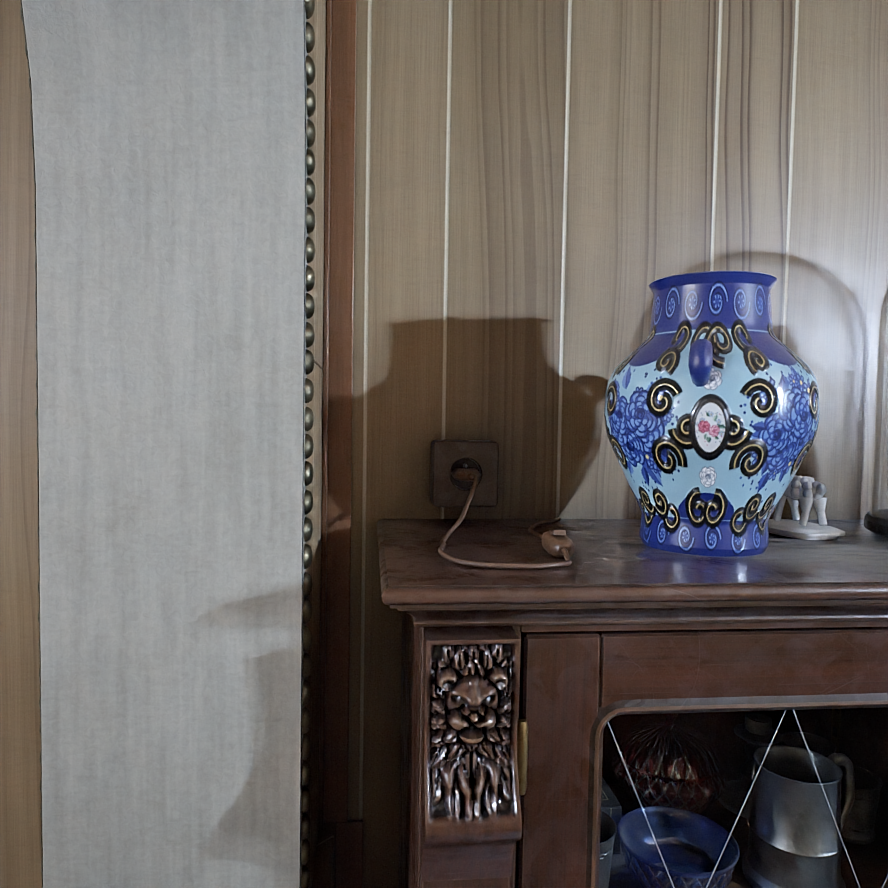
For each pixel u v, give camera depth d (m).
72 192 0.587
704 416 0.638
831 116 0.935
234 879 0.629
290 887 0.634
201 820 0.623
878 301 0.954
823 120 0.934
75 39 0.568
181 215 0.596
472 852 0.565
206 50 0.579
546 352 0.911
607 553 0.689
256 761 0.626
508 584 0.555
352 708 0.908
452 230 0.892
